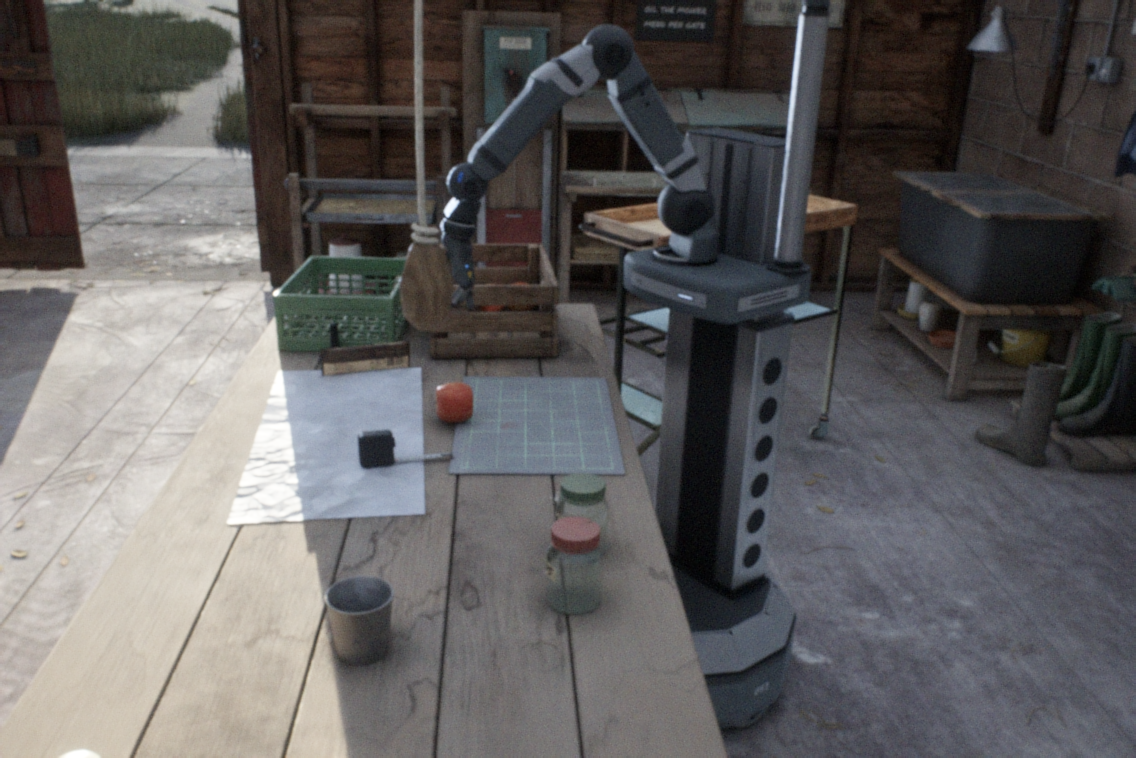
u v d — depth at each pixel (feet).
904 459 11.921
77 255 17.712
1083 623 8.896
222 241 20.625
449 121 16.196
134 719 3.700
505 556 4.823
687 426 7.586
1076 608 9.112
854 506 10.795
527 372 7.104
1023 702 7.875
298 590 4.505
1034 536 10.307
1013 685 8.066
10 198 17.351
